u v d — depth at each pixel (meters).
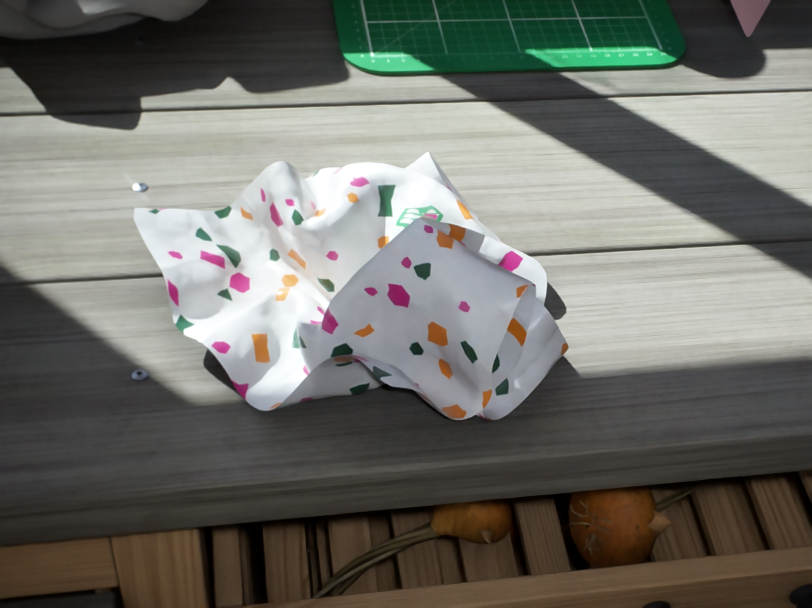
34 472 0.652
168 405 0.690
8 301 0.728
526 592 0.826
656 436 0.710
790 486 1.181
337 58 0.914
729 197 0.855
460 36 0.942
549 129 0.884
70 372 0.698
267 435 0.683
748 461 0.731
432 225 0.680
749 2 0.781
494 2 0.977
